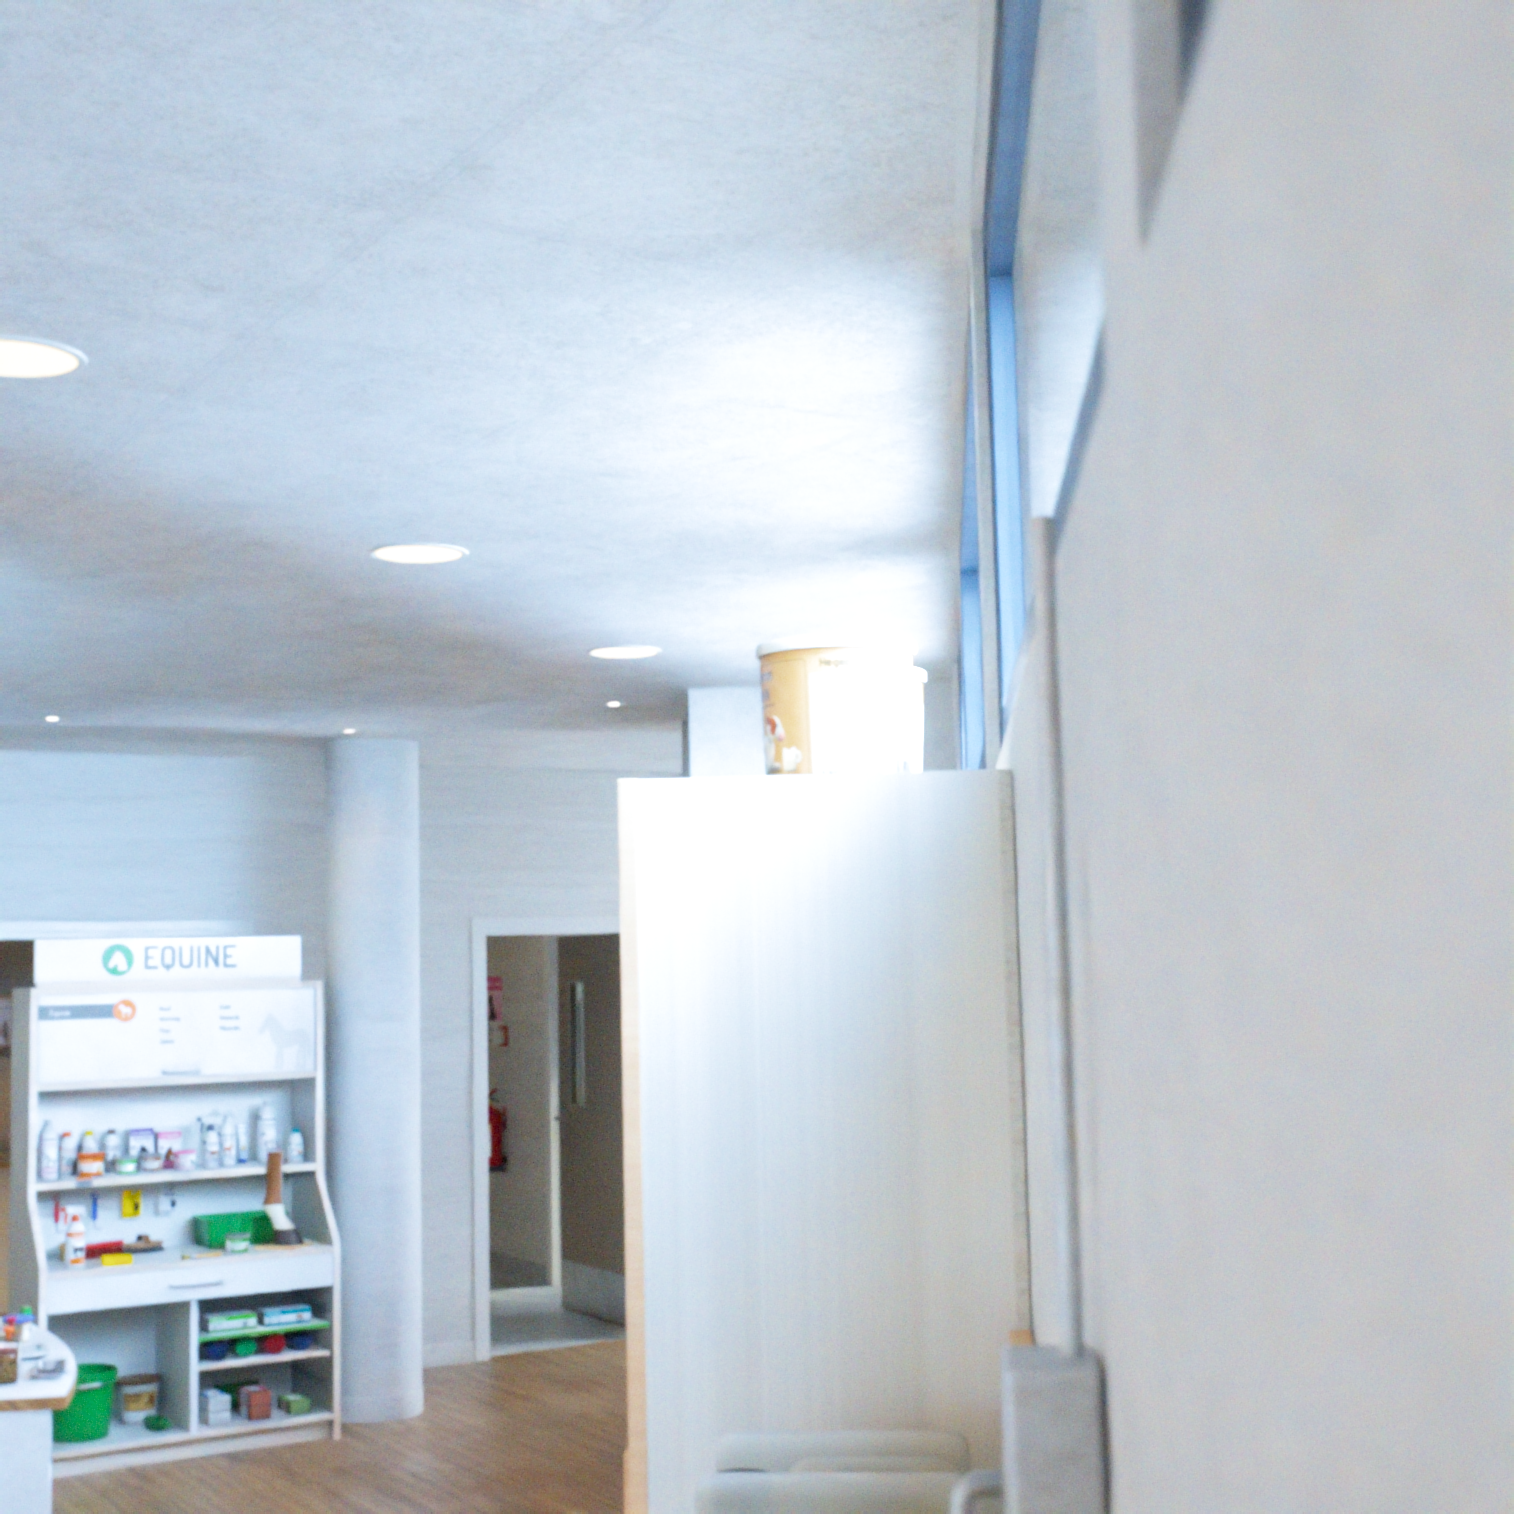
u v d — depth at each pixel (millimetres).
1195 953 581
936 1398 1848
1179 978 622
